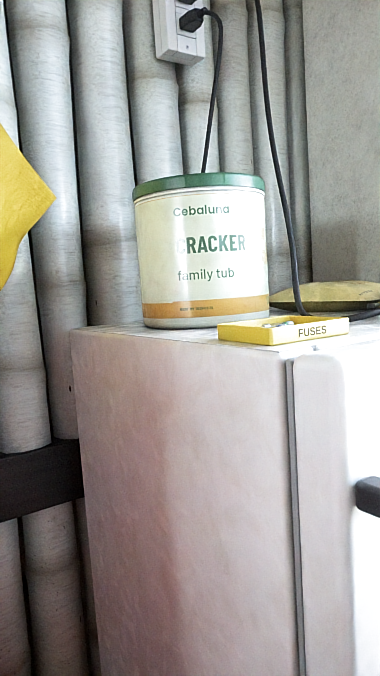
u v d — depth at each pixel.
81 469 0.753
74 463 0.746
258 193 0.573
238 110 0.890
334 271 0.952
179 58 0.789
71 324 0.739
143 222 0.572
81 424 0.681
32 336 0.710
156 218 0.554
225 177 0.536
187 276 0.546
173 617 0.526
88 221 0.771
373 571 0.339
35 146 0.706
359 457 0.323
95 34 0.738
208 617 0.468
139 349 0.517
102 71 0.746
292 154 0.999
